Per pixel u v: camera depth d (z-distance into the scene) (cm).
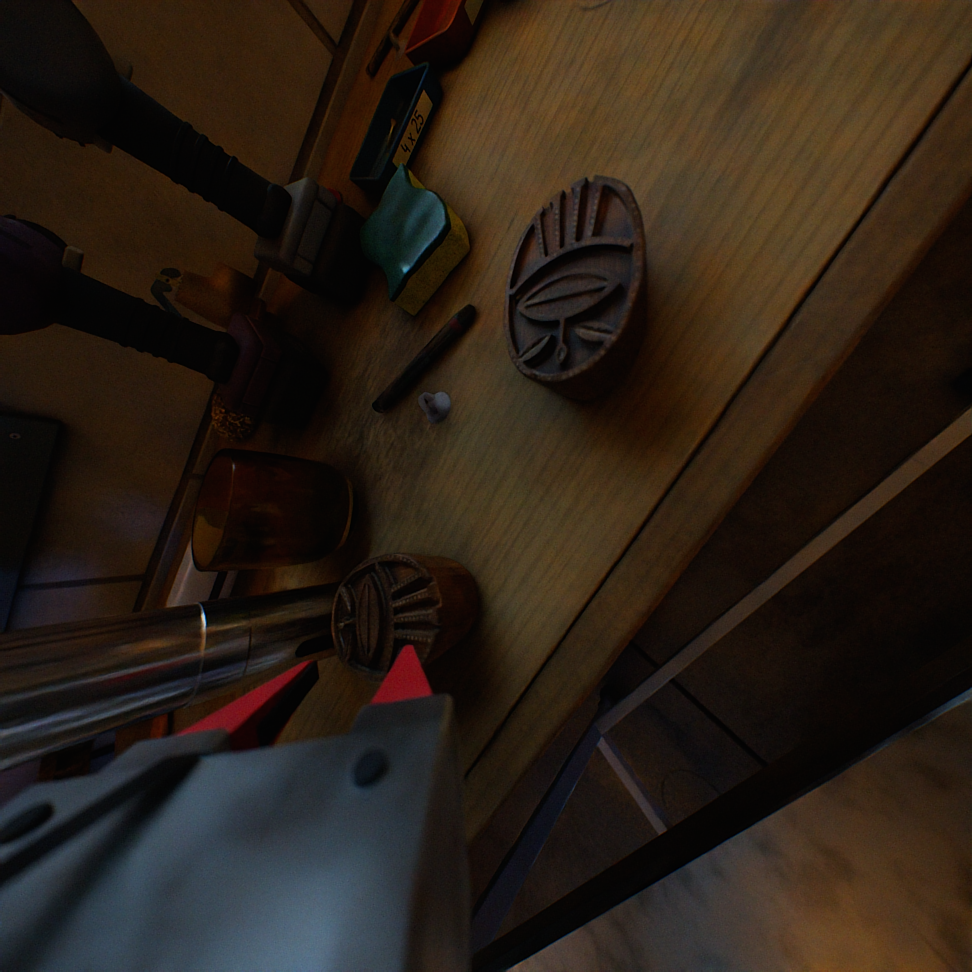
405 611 14.9
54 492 44.4
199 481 55.5
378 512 23.1
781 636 70.4
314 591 20.4
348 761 5.9
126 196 36.3
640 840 79.0
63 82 16.8
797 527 71.9
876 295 9.7
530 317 13.0
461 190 23.7
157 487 51.9
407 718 7.6
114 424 45.0
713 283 12.5
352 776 5.4
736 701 73.0
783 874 16.9
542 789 94.9
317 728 23.0
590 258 12.2
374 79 38.5
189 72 35.0
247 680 16.4
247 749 8.7
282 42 38.0
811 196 11.1
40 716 11.1
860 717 18.1
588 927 21.6
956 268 64.5
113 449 46.2
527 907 91.9
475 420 18.9
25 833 5.4
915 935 14.3
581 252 12.4
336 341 32.3
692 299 12.8
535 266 13.3
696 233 13.2
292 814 5.1
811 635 67.8
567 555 14.1
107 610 56.1
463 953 5.2
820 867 16.2
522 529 15.7
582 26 19.1
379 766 5.5
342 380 30.0
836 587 66.8
